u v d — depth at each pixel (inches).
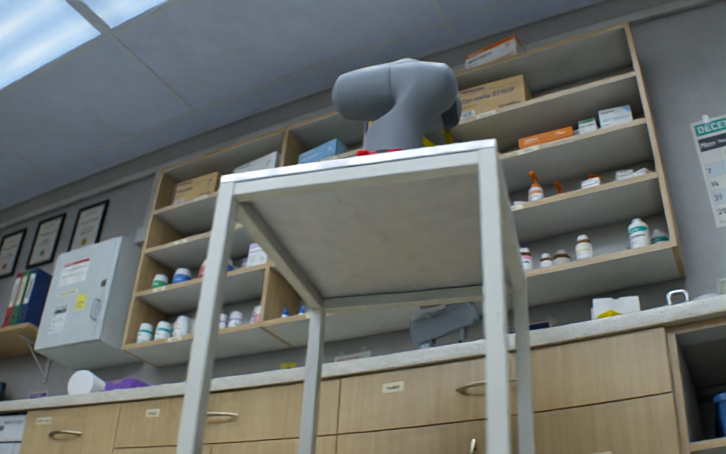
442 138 73.05
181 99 136.40
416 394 66.29
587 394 58.41
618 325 59.52
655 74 99.26
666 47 100.53
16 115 142.01
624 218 89.90
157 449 78.06
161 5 115.79
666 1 104.58
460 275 54.90
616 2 109.36
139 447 79.86
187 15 117.98
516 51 103.05
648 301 84.01
